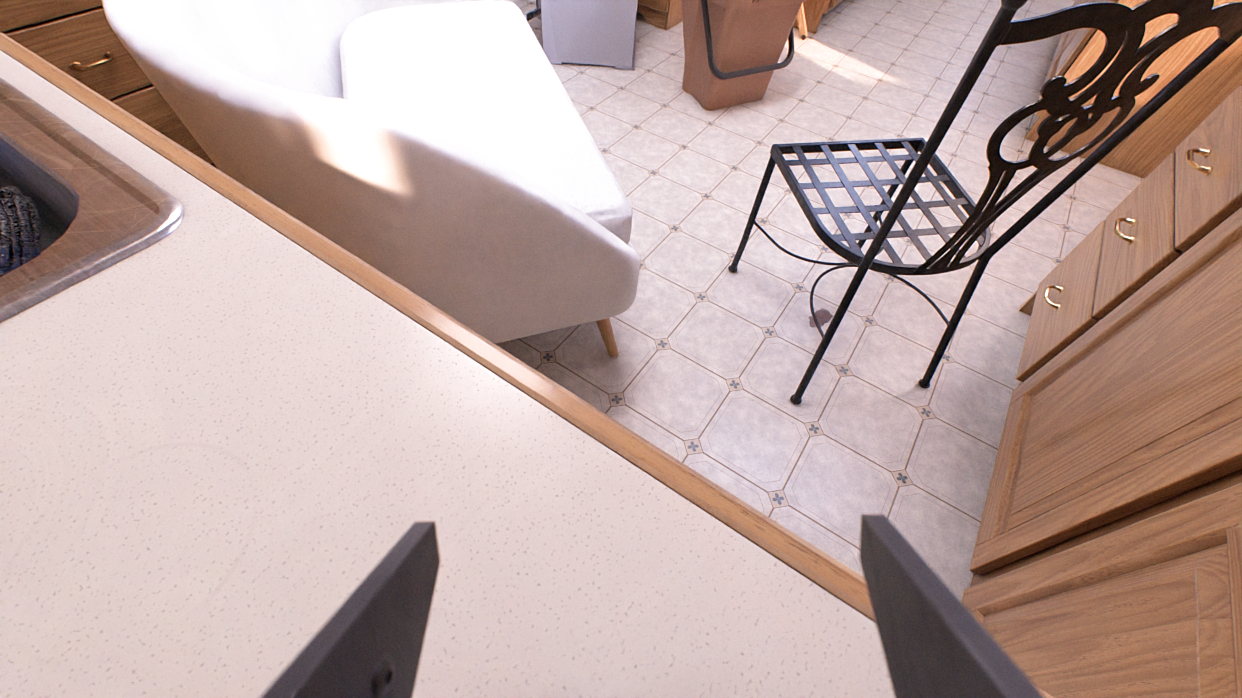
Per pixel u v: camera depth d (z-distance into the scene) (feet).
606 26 7.493
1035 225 6.191
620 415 4.279
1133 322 3.101
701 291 5.195
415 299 0.948
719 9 6.322
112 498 0.703
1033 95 8.262
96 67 4.242
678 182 6.282
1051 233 6.115
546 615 0.649
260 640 0.614
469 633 0.632
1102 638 2.059
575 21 7.452
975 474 4.148
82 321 0.876
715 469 4.039
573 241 3.188
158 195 1.059
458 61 4.445
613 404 4.339
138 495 0.708
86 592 0.634
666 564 0.695
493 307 3.411
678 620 0.654
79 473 0.721
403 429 0.791
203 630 0.617
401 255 2.883
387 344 0.885
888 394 4.570
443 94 4.101
